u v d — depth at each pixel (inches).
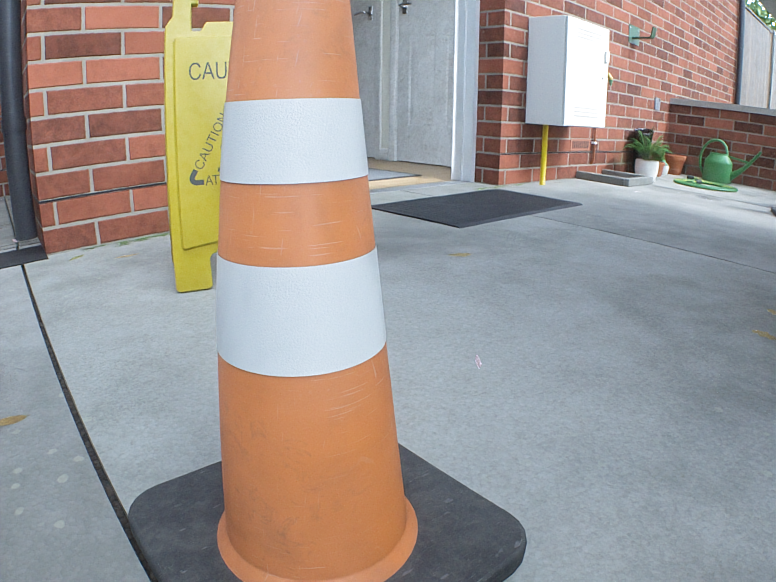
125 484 19.12
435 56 121.17
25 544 15.25
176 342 31.88
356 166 12.18
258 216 11.55
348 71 11.60
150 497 17.38
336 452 13.17
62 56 46.37
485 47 92.82
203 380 27.52
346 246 12.27
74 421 23.72
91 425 22.75
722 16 161.40
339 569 14.03
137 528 15.85
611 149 124.33
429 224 64.74
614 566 15.86
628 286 43.74
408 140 134.58
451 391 27.16
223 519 16.33
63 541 15.75
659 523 17.62
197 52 37.47
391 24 128.29
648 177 113.01
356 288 12.66
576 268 48.40
